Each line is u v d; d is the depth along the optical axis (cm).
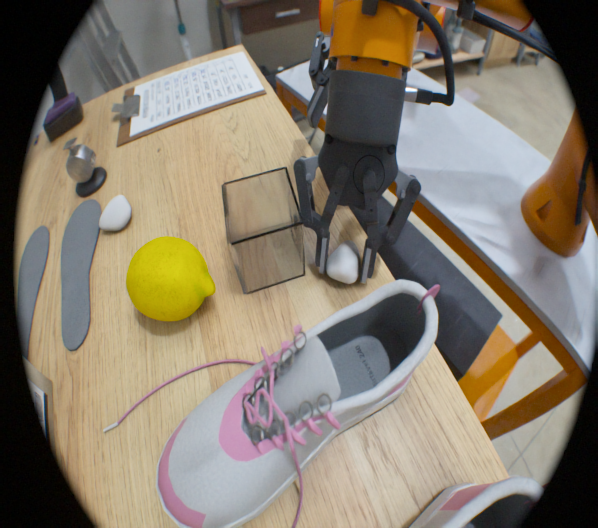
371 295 22.0
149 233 36.8
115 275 33.3
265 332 29.1
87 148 40.3
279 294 31.4
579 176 35.4
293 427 16.9
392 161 25.3
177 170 43.7
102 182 42.7
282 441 17.2
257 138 47.4
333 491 21.7
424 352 19.1
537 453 86.2
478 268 47.4
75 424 23.9
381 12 18.9
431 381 26.0
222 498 17.2
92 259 34.6
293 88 75.0
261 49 191.4
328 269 30.8
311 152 45.0
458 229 47.8
